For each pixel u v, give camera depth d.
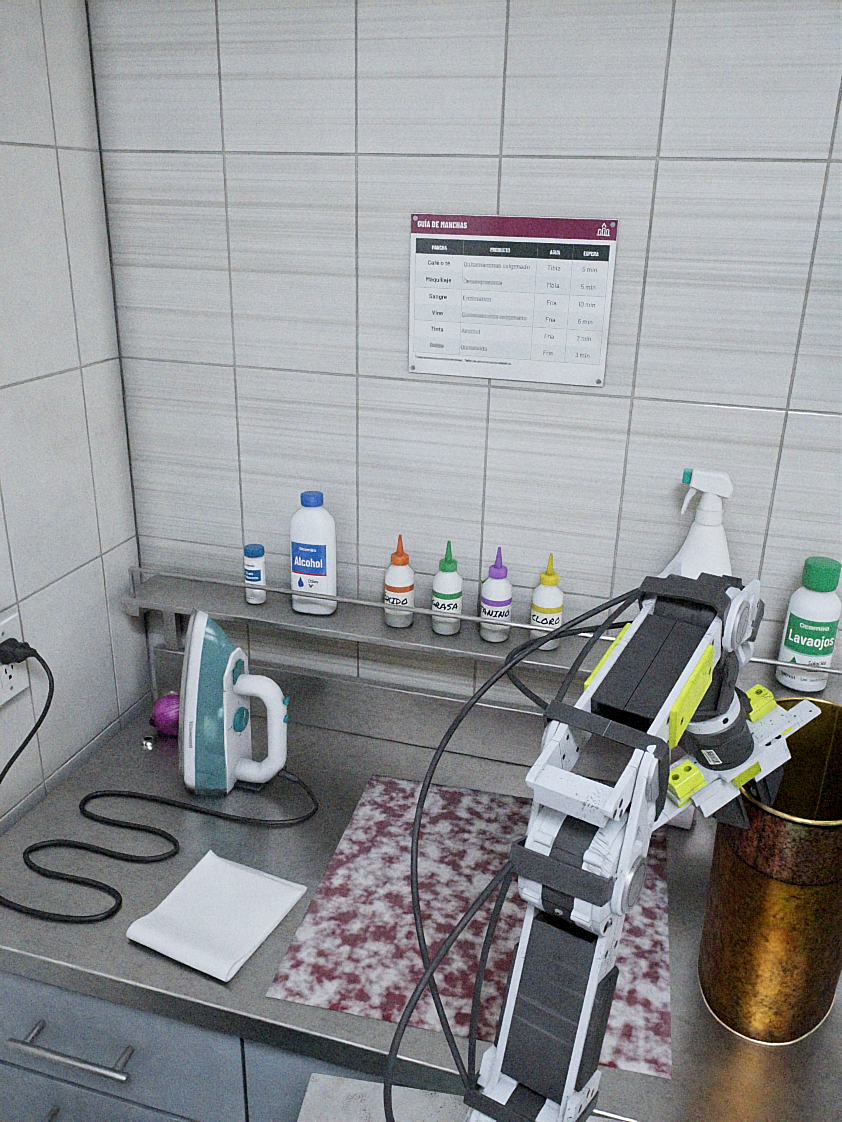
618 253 1.217
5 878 1.233
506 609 1.361
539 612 1.338
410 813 1.381
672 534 1.327
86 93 1.329
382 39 1.210
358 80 1.236
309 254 1.337
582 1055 0.680
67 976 1.106
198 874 1.236
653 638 0.746
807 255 1.155
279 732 1.382
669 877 1.265
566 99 1.173
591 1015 0.676
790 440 1.236
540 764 0.645
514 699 1.493
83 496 1.440
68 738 1.482
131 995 1.084
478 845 1.317
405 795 1.422
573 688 1.456
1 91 1.175
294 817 1.367
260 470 1.482
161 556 1.596
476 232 1.256
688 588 0.762
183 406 1.481
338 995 1.066
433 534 1.434
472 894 1.225
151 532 1.583
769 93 1.108
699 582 0.768
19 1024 1.208
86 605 1.482
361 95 1.241
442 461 1.388
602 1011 0.683
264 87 1.274
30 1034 1.170
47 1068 1.223
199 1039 1.115
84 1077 1.207
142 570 1.470
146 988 1.073
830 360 1.189
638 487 1.317
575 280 1.241
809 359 1.196
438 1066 0.984
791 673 1.255
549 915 0.718
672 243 1.195
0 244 1.206
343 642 1.549
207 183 1.344
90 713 1.530
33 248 1.266
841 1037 1.029
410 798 1.416
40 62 1.234
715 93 1.124
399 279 1.312
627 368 1.265
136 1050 1.157
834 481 1.238
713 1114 0.939
